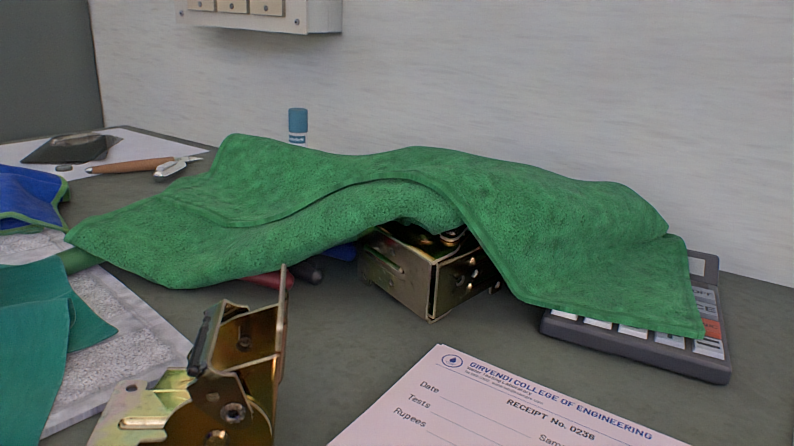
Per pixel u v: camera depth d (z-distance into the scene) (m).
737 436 0.261
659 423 0.267
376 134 0.597
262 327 0.253
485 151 0.533
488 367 0.294
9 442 0.225
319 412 0.260
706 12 0.407
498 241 0.328
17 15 0.731
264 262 0.342
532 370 0.302
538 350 0.320
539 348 0.323
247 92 0.684
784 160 0.406
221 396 0.209
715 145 0.428
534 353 0.317
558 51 0.471
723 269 0.449
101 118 0.862
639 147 0.458
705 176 0.437
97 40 0.822
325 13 0.553
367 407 0.266
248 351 0.256
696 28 0.413
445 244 0.333
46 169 0.596
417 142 0.572
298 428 0.250
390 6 0.545
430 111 0.554
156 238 0.386
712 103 0.421
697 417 0.273
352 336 0.323
